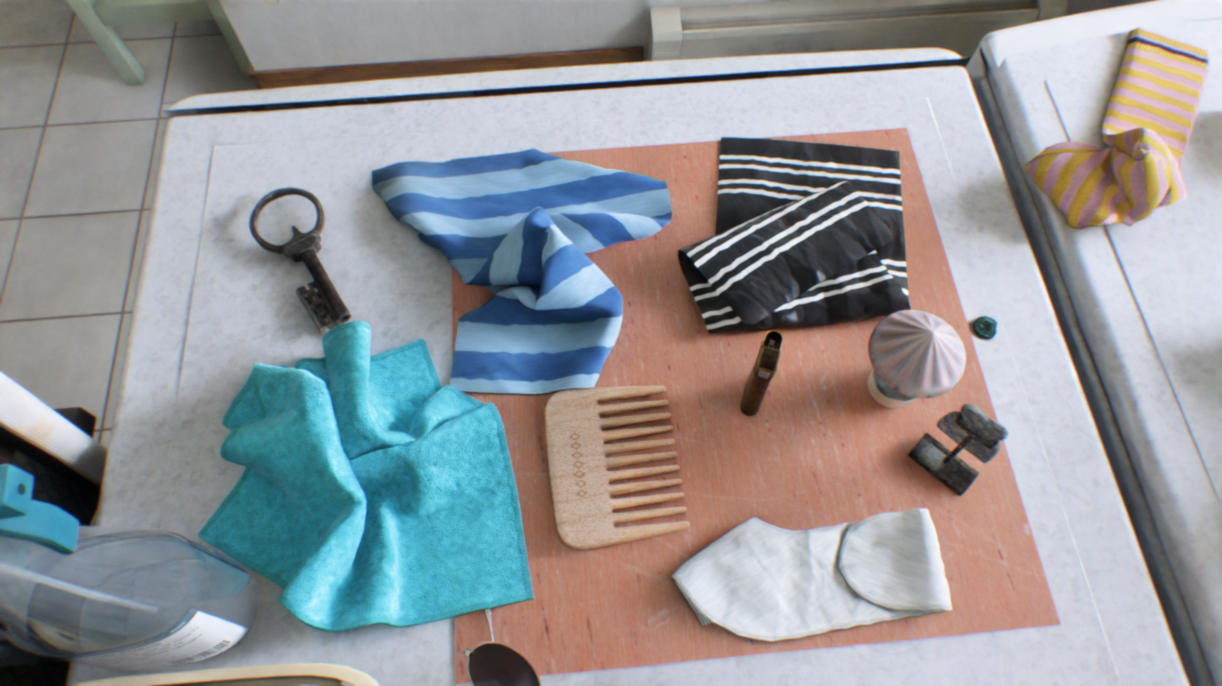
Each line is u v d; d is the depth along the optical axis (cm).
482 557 54.1
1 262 175.9
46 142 189.7
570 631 52.4
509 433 58.1
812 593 53.3
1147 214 63.5
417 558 54.2
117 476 56.8
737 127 70.1
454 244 63.0
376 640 52.2
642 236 63.8
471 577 53.5
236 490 56.1
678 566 54.2
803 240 62.4
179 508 55.7
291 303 62.6
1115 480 61.0
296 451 53.0
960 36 190.0
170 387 59.6
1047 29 74.6
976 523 55.6
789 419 58.7
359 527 52.8
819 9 184.4
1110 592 53.9
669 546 54.8
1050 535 55.4
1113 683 51.4
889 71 73.2
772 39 185.6
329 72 189.6
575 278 59.3
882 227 64.1
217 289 63.0
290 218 65.9
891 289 61.4
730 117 70.6
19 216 181.0
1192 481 56.6
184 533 55.0
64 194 183.6
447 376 60.1
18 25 205.3
